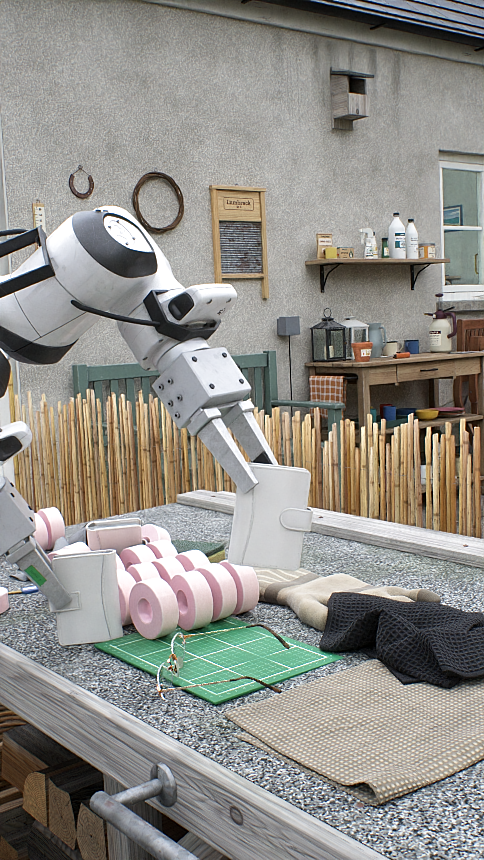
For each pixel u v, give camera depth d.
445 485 1.678
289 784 0.787
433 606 1.103
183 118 4.642
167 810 0.870
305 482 1.009
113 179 4.426
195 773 0.826
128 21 4.428
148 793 0.850
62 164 4.265
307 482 1.010
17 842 1.443
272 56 4.955
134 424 4.497
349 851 0.682
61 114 4.249
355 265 5.399
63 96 4.250
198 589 1.147
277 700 0.950
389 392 5.625
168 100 4.584
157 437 2.327
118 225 0.993
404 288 5.654
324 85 5.183
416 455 1.723
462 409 5.462
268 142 4.970
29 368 4.223
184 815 0.848
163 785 0.857
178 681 1.006
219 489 2.205
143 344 1.030
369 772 0.788
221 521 1.751
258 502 1.008
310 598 1.179
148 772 0.890
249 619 1.201
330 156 5.238
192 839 0.933
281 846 0.740
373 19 5.202
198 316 1.018
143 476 2.373
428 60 5.671
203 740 0.877
